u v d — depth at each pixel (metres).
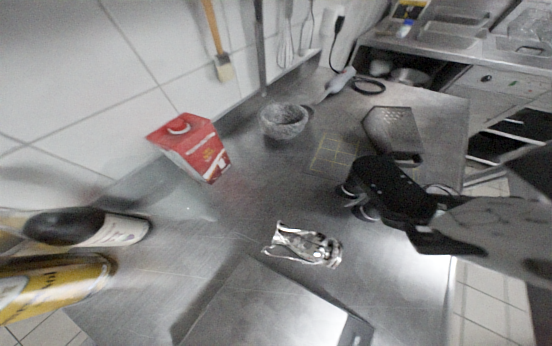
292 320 0.243
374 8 1.058
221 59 0.333
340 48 0.975
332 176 0.432
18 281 0.184
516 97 0.968
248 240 0.342
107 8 0.203
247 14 0.360
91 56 0.215
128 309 0.276
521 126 1.209
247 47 0.413
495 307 0.949
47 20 0.175
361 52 1.278
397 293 0.295
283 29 0.448
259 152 0.479
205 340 0.229
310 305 0.253
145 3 0.226
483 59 0.889
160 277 0.303
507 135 1.177
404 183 0.263
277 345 0.228
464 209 0.183
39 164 0.234
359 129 0.544
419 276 0.311
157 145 0.269
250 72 0.473
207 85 0.382
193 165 0.311
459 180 0.437
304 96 0.649
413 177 0.435
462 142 0.518
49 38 0.182
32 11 0.166
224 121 0.477
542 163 0.107
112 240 0.270
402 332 0.266
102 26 0.208
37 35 0.176
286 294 0.260
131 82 0.264
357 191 0.317
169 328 0.264
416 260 0.326
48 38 0.182
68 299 0.241
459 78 1.008
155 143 0.263
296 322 0.241
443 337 0.264
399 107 0.482
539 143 1.134
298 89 0.678
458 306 0.949
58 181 0.262
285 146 0.495
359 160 0.289
